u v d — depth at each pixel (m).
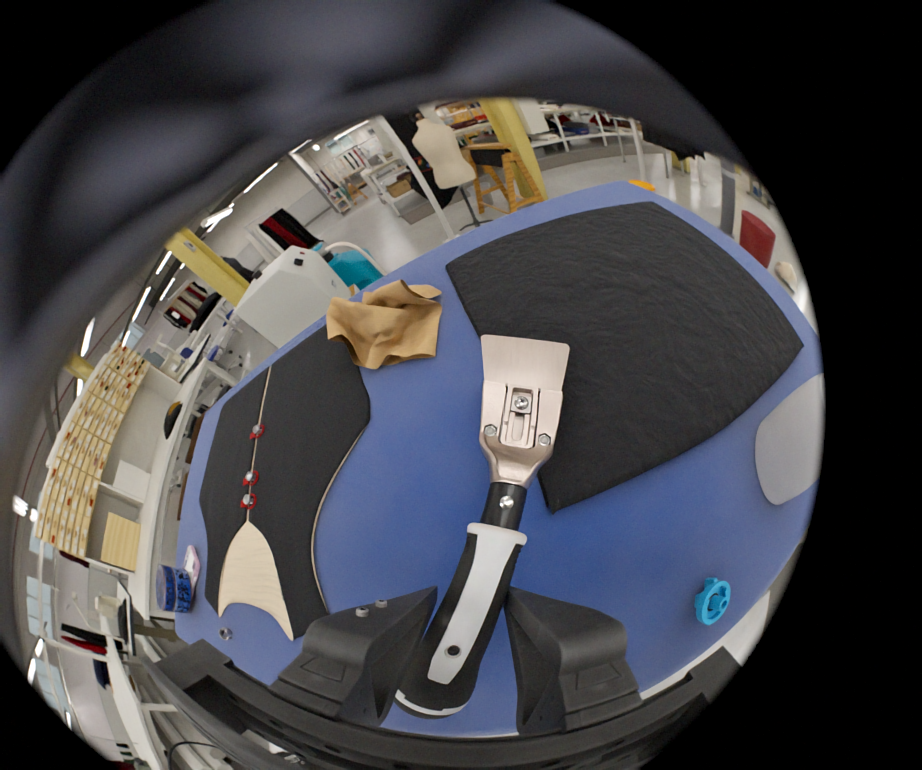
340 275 1.540
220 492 0.422
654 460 0.113
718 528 0.053
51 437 3.238
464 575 0.093
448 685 0.061
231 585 0.293
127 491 1.359
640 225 0.179
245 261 10.398
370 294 0.356
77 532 0.791
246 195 7.784
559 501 0.151
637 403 0.137
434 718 0.052
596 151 1.702
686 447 0.096
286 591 0.240
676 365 0.119
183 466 3.304
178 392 2.300
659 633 0.050
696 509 0.077
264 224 2.791
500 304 0.269
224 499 0.403
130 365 1.733
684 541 0.075
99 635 0.945
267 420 0.436
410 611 0.073
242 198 7.843
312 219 9.458
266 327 1.140
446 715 0.053
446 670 0.067
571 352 0.193
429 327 0.313
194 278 10.272
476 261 0.328
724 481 0.063
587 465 0.147
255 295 0.995
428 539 0.201
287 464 0.345
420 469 0.239
